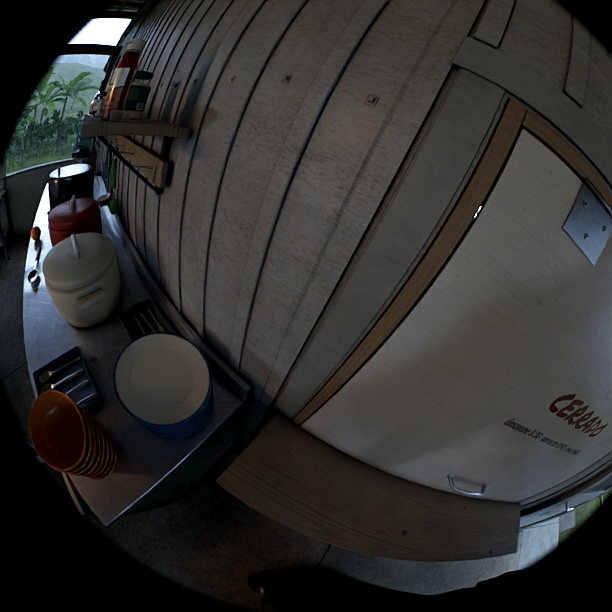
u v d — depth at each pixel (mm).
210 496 564
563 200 133
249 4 161
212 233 370
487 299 208
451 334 239
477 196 182
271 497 278
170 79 299
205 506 494
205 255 390
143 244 571
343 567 352
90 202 466
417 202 212
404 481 398
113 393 286
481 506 300
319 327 330
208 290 437
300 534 539
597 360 135
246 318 390
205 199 352
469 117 155
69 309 264
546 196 143
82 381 232
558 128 106
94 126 120
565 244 145
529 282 179
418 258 234
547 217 150
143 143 434
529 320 188
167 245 480
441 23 110
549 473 196
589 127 76
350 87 194
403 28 132
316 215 269
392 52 155
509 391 220
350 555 444
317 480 354
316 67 196
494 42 91
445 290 227
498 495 294
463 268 211
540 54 68
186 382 356
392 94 180
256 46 205
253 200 304
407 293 249
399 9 116
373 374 309
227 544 332
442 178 193
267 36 192
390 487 375
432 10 101
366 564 379
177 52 266
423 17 113
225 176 313
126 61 106
